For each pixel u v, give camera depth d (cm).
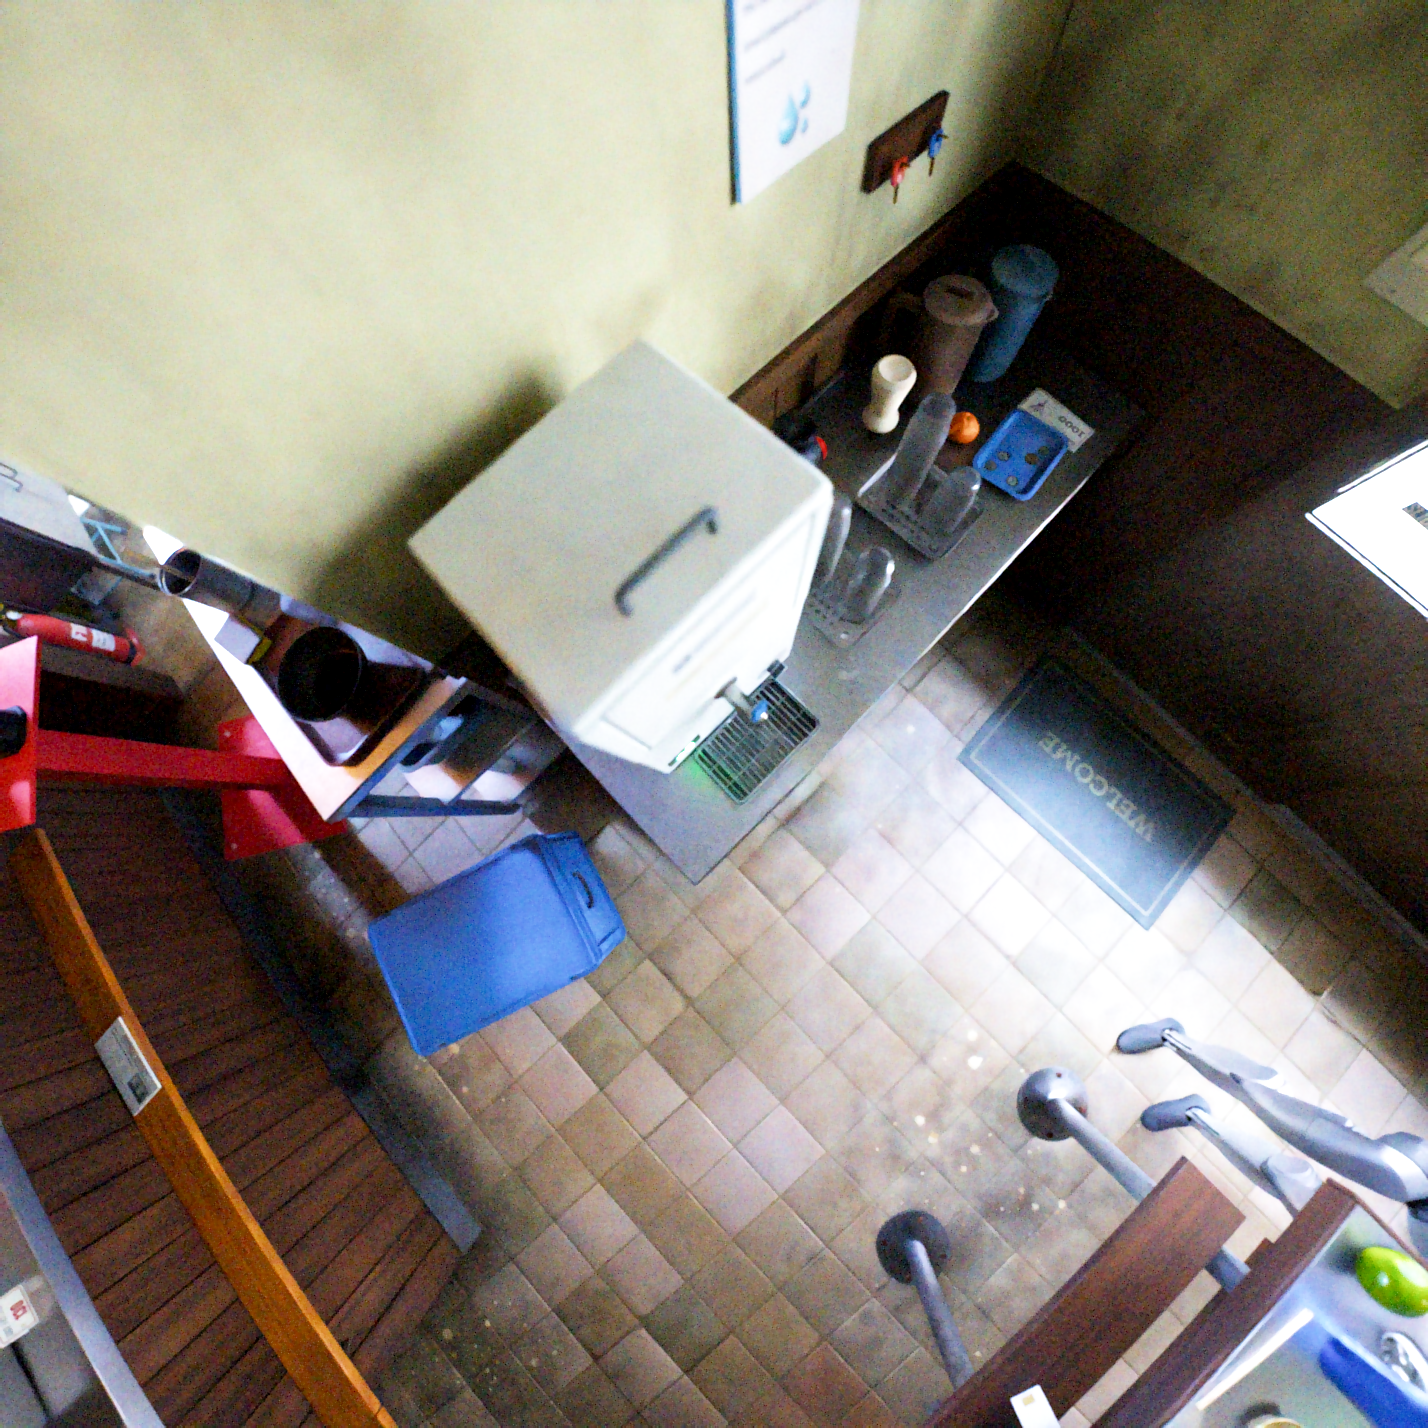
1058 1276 133.1
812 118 51.2
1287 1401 55.5
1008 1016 148.8
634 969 162.1
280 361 35.5
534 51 32.1
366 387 41.5
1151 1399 59.4
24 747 97.5
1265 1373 56.5
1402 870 131.6
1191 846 151.8
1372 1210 59.0
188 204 26.2
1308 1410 54.9
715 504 43.9
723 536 43.3
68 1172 89.3
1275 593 107.8
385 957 138.4
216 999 141.5
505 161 36.2
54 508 176.0
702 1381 136.3
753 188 53.1
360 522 50.4
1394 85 49.7
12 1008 101.0
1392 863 132.9
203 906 160.3
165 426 32.9
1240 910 147.1
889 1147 145.0
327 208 31.0
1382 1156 78.7
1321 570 96.0
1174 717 158.6
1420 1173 74.8
